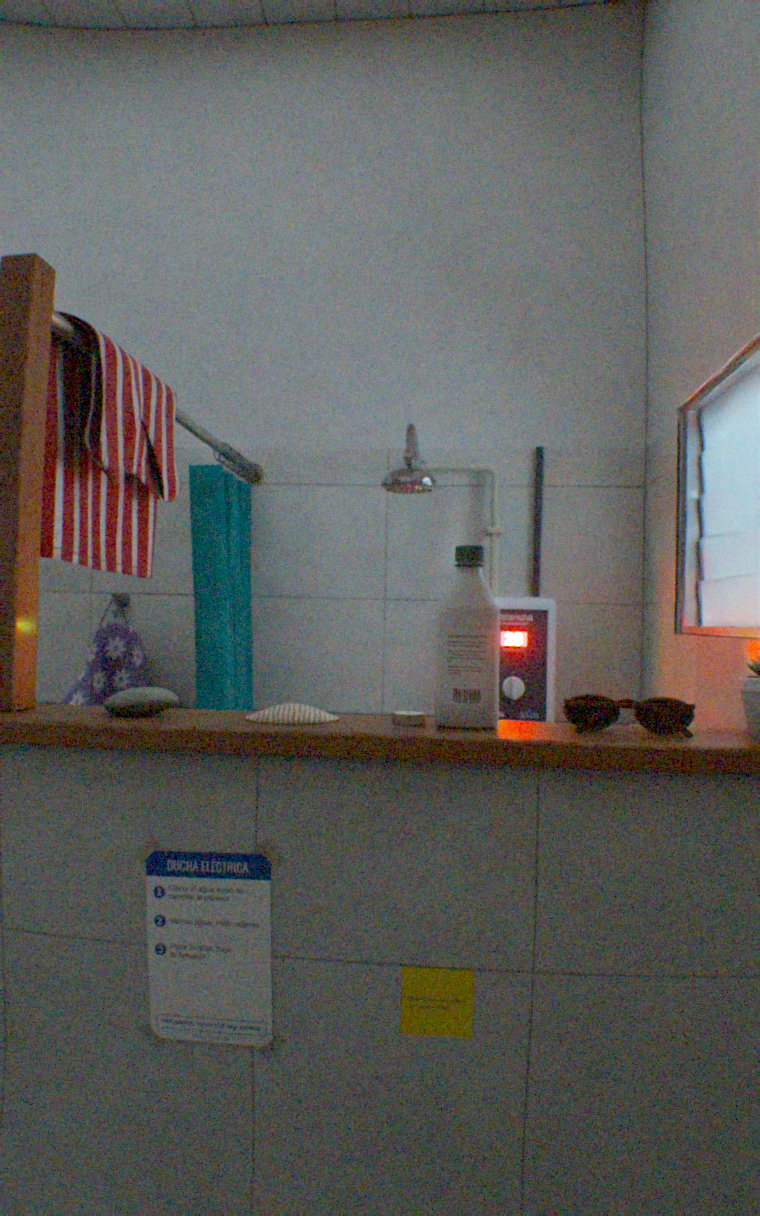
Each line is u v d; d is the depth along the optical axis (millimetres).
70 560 997
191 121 1928
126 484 1182
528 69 1848
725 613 1376
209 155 1921
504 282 1846
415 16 1877
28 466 834
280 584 1884
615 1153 725
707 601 1467
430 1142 742
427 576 1851
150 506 1256
